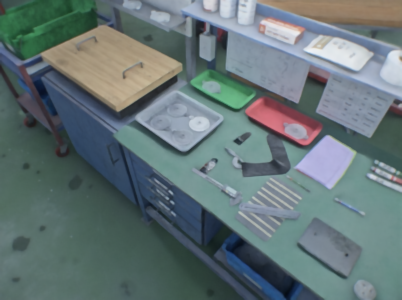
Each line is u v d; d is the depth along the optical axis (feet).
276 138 4.286
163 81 4.932
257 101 4.641
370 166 3.935
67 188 6.955
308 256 3.164
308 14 5.511
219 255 5.120
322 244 3.174
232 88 5.044
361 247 3.145
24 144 7.902
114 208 6.584
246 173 3.884
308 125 4.403
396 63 2.849
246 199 3.637
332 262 3.047
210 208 3.564
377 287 2.950
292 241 3.276
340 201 3.558
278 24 3.567
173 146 4.229
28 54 5.945
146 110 4.547
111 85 4.710
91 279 5.595
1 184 7.063
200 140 4.296
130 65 5.069
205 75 5.191
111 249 5.970
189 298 5.348
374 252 3.180
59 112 6.171
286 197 3.639
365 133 3.978
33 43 5.897
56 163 7.456
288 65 4.186
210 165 3.977
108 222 6.363
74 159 7.531
